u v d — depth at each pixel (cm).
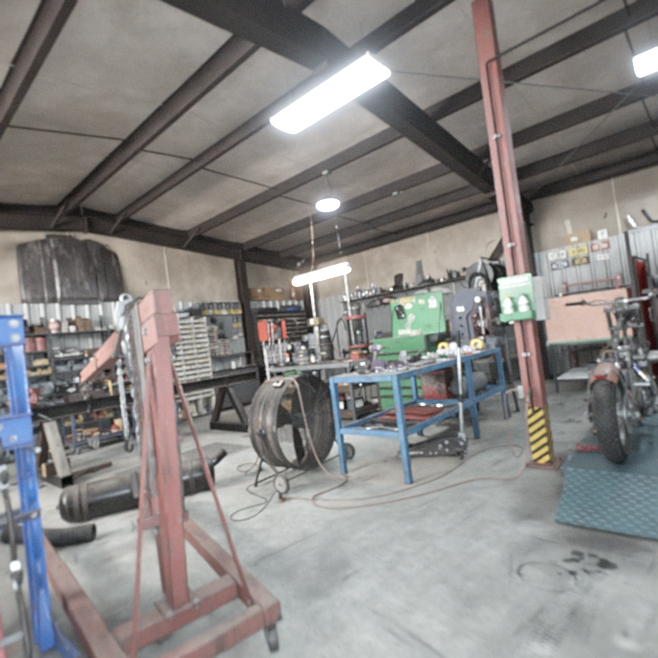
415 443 419.1
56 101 437.6
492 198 694.3
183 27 366.7
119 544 290.7
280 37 327.6
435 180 738.1
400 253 1028.6
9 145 507.6
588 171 748.9
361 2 371.8
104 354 237.7
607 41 435.3
